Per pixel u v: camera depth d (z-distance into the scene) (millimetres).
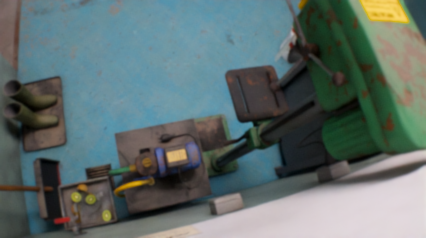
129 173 1308
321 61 592
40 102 1787
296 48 760
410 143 367
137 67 2064
